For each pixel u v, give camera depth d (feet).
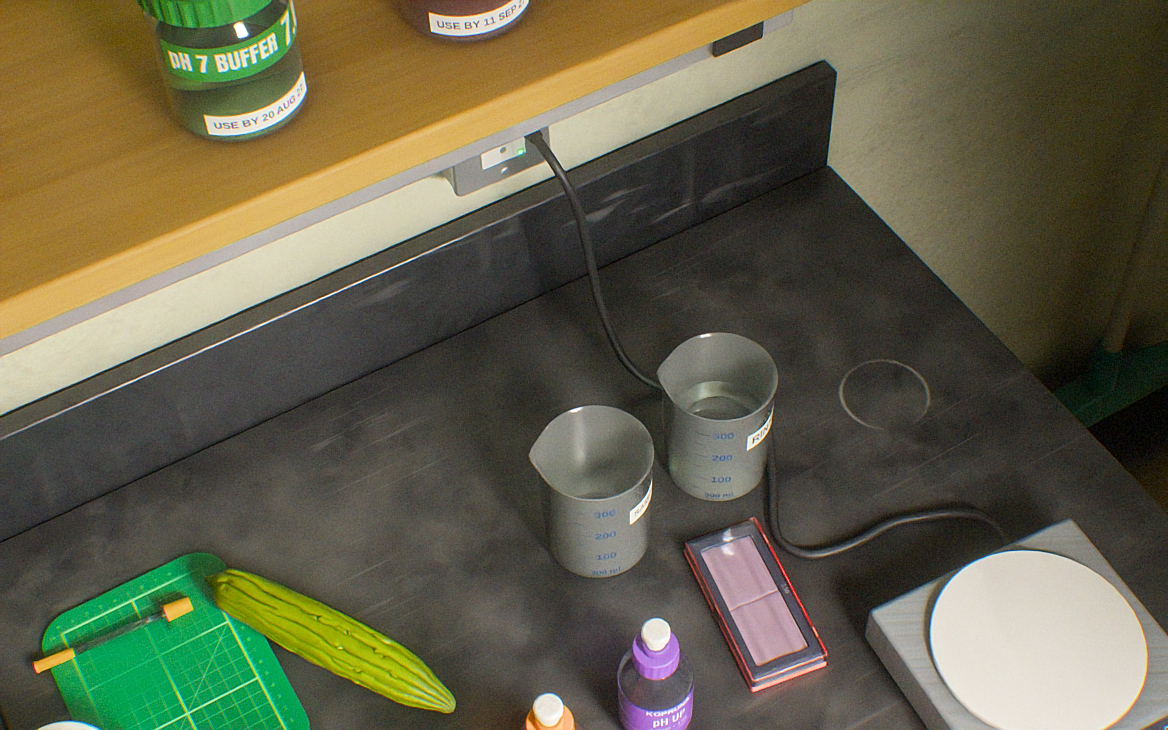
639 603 3.781
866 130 4.761
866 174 4.912
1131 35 5.161
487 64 2.812
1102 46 5.116
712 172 4.399
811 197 4.566
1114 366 6.224
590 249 3.786
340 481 4.006
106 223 2.598
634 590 3.803
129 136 2.719
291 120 2.736
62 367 3.747
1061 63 5.060
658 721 3.453
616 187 4.232
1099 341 6.229
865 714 3.599
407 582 3.827
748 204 4.554
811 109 4.440
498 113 2.776
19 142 2.715
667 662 3.350
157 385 3.844
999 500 3.936
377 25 2.880
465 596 3.801
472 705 3.630
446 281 4.132
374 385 4.187
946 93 4.846
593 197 4.211
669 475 3.999
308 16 2.899
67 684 3.671
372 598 3.803
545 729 3.242
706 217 4.520
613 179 4.205
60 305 2.558
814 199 4.561
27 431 3.726
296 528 3.925
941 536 3.877
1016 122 5.152
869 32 4.463
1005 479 3.973
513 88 2.774
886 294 4.342
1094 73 5.197
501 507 3.951
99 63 2.833
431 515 3.941
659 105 4.214
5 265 2.547
